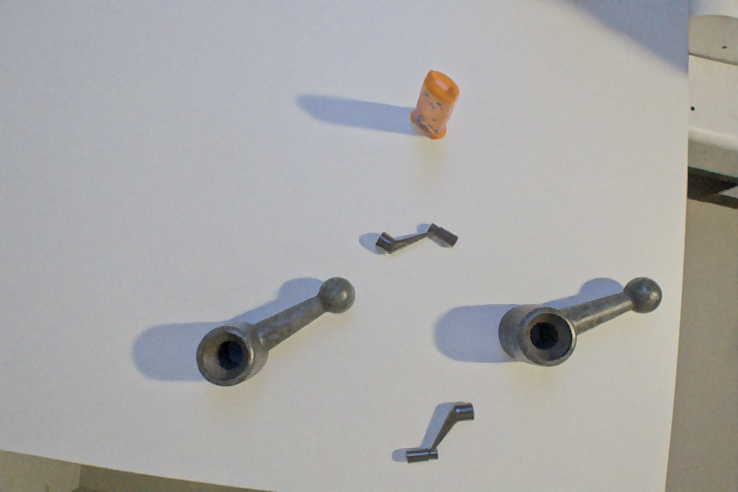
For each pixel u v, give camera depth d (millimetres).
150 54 560
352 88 557
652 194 547
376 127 553
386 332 533
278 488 518
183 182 547
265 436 523
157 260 539
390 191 547
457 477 520
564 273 539
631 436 524
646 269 540
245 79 557
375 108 555
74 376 528
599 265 540
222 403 526
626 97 557
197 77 558
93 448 521
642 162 550
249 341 471
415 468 521
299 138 552
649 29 565
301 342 532
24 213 543
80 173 548
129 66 559
